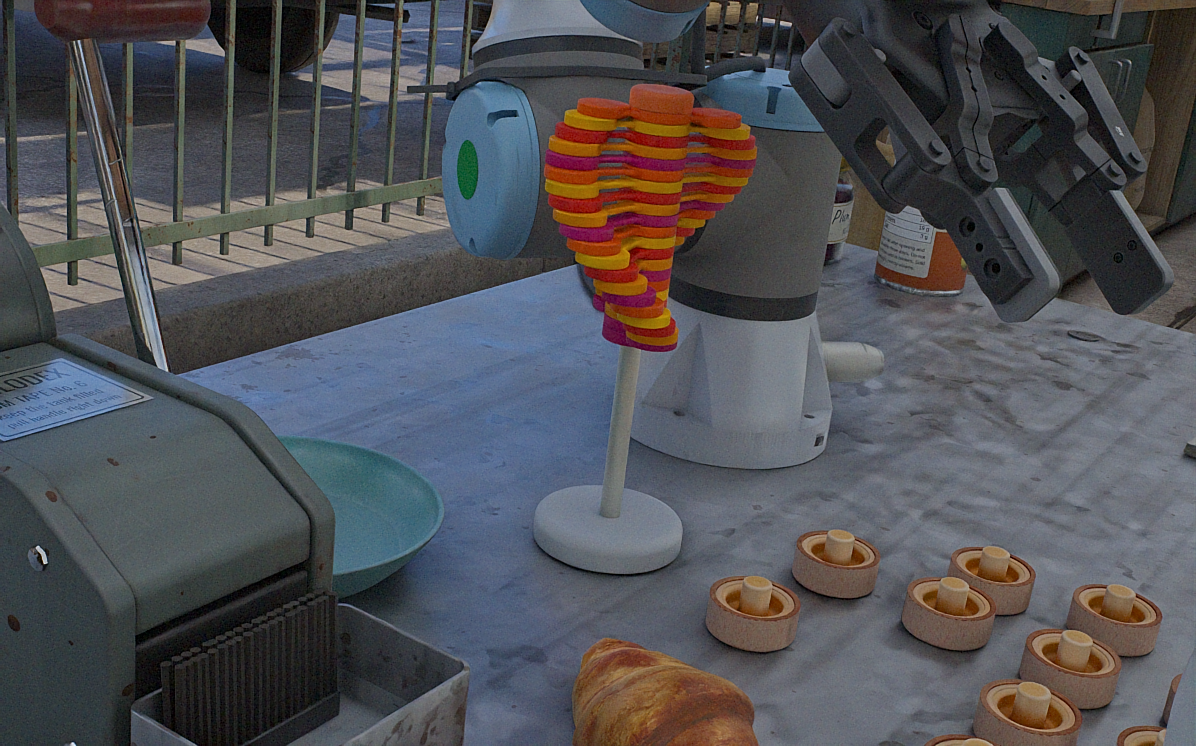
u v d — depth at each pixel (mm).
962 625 644
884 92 449
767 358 810
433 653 475
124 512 444
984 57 498
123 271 542
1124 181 496
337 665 501
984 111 464
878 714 593
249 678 452
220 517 462
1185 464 906
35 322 544
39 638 439
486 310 1033
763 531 743
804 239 800
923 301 1190
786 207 787
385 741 436
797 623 638
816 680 612
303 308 3215
